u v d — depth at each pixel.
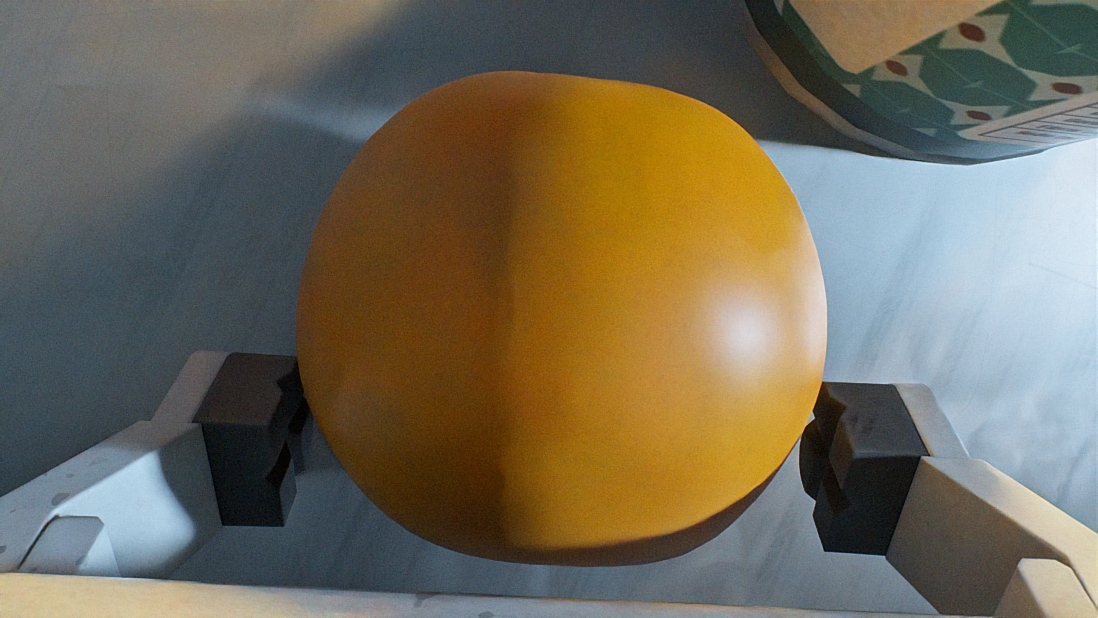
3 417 0.152
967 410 0.168
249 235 0.155
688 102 0.108
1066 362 0.170
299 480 0.157
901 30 0.122
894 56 0.130
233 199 0.155
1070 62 0.107
